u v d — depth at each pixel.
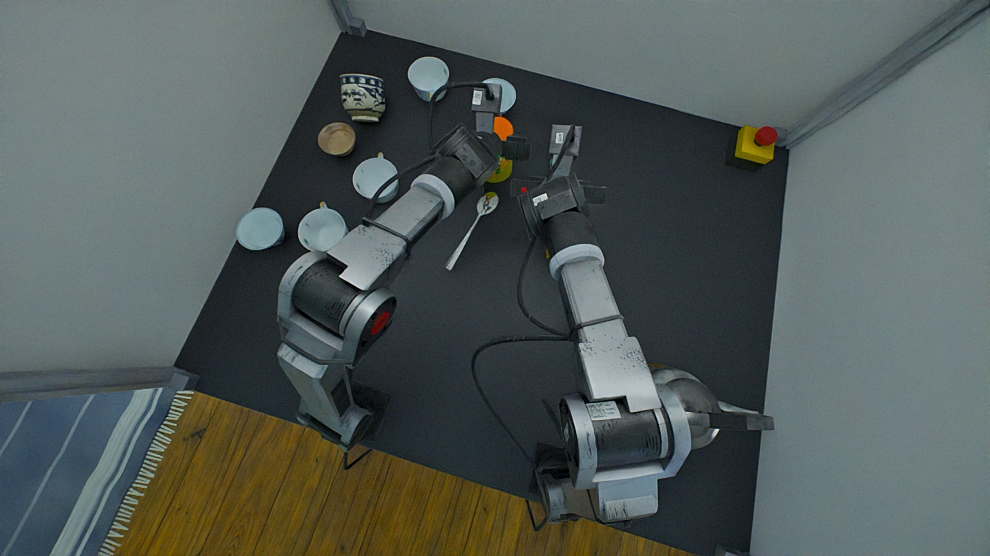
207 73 0.559
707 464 0.629
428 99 0.777
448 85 0.441
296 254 0.709
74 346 0.488
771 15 0.575
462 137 0.437
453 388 0.653
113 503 1.214
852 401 0.505
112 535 1.195
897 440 0.440
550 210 0.385
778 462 0.592
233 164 0.655
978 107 0.458
